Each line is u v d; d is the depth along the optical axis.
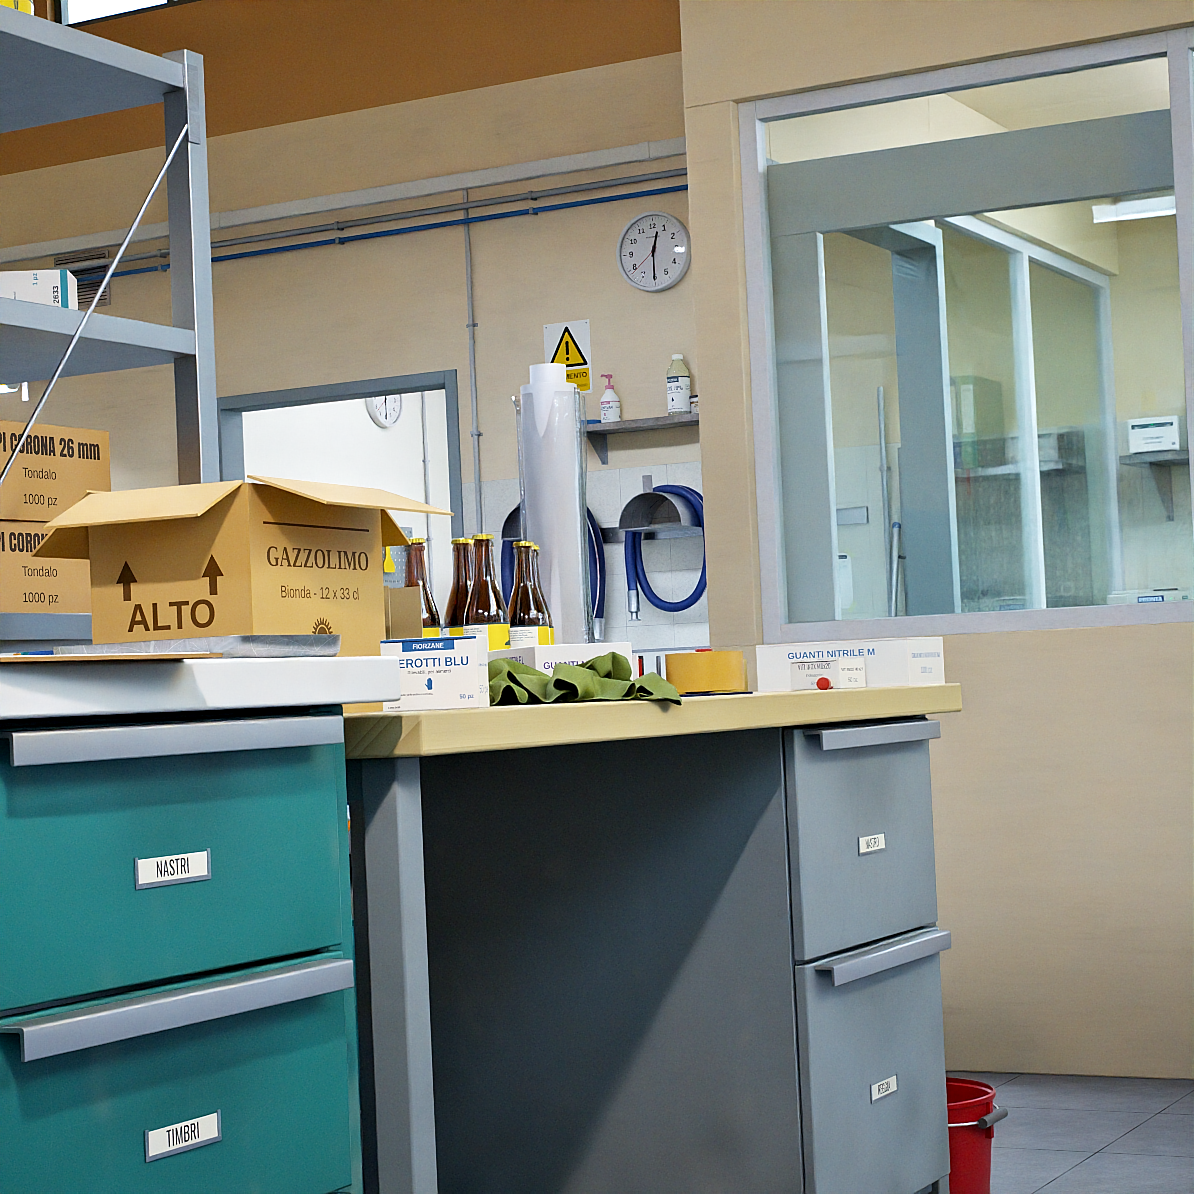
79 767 1.800
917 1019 3.251
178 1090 1.879
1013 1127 4.620
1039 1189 4.057
